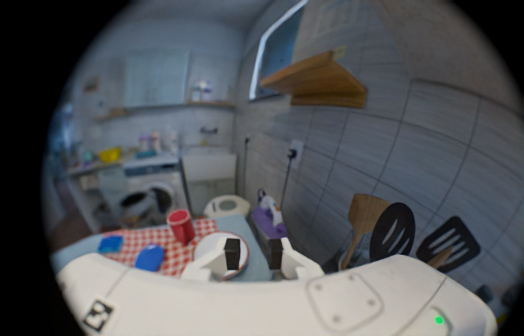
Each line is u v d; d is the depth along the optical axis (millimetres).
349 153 343
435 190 182
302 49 403
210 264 59
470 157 116
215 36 854
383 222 139
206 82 1152
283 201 677
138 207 648
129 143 920
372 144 285
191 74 1000
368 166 303
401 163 236
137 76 529
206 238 354
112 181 666
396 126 229
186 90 1016
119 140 813
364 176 316
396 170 247
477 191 110
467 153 119
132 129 880
